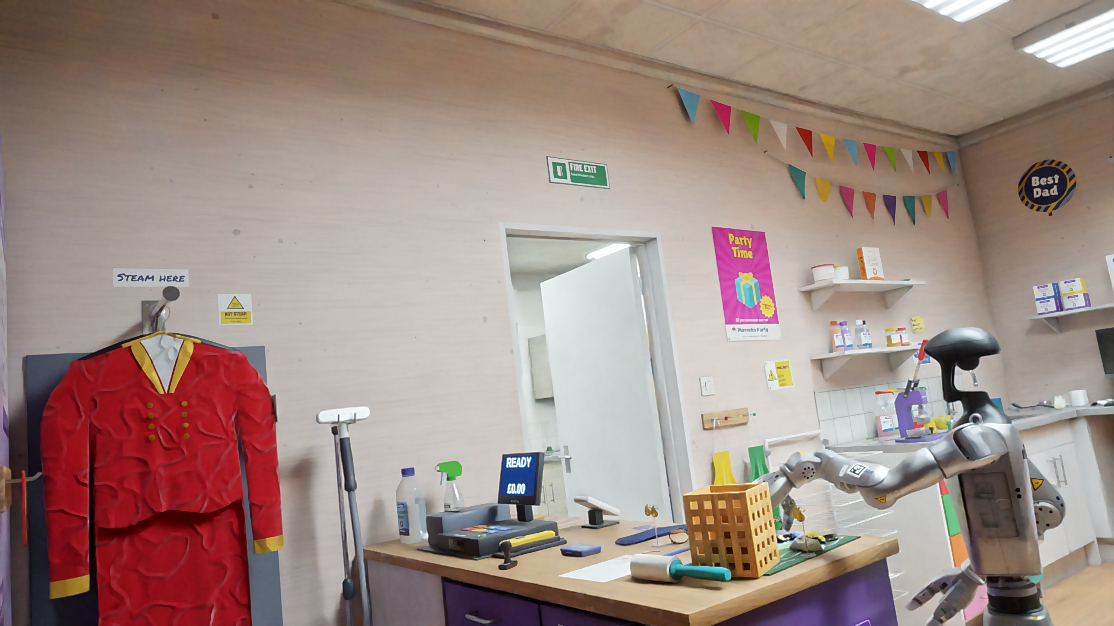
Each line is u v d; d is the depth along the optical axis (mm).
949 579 1678
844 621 1441
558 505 6392
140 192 2226
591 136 3355
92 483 2011
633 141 3508
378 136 2727
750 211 3928
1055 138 4997
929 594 1711
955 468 1344
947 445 1356
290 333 2407
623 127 3486
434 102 2897
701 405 3443
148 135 2269
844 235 4409
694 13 3289
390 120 2768
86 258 2112
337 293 2524
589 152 3329
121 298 2144
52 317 2039
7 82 2080
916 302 4750
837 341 3908
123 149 2221
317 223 2529
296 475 2335
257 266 2386
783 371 3833
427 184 2810
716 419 3422
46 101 2127
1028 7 3616
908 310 4675
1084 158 4862
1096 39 3907
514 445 2818
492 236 2938
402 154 2771
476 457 2715
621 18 3255
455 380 2724
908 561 3531
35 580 1902
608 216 3324
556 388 4153
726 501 1391
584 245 6447
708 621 1211
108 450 1935
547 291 4207
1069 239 4939
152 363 2027
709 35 3505
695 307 3543
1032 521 1362
